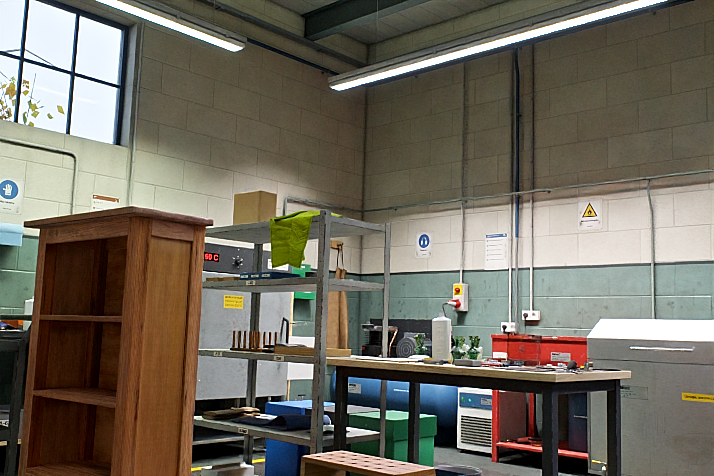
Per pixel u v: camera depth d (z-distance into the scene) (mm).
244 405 6294
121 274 2977
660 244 5453
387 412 3915
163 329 2537
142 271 2468
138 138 5709
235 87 6438
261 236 3914
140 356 2444
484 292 6441
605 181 5802
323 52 7251
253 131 6555
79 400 2571
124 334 2442
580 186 5848
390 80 7370
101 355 2999
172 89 5963
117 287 2984
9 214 4958
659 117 5568
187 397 2579
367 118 7654
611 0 4571
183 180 5986
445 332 3112
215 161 6231
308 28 7063
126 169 5617
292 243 3386
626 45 5814
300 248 3349
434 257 6856
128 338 2425
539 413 5955
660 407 4208
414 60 5617
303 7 6898
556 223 6048
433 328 3126
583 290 5821
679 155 5434
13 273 4953
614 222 5713
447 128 6927
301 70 7035
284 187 6783
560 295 5950
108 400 2494
